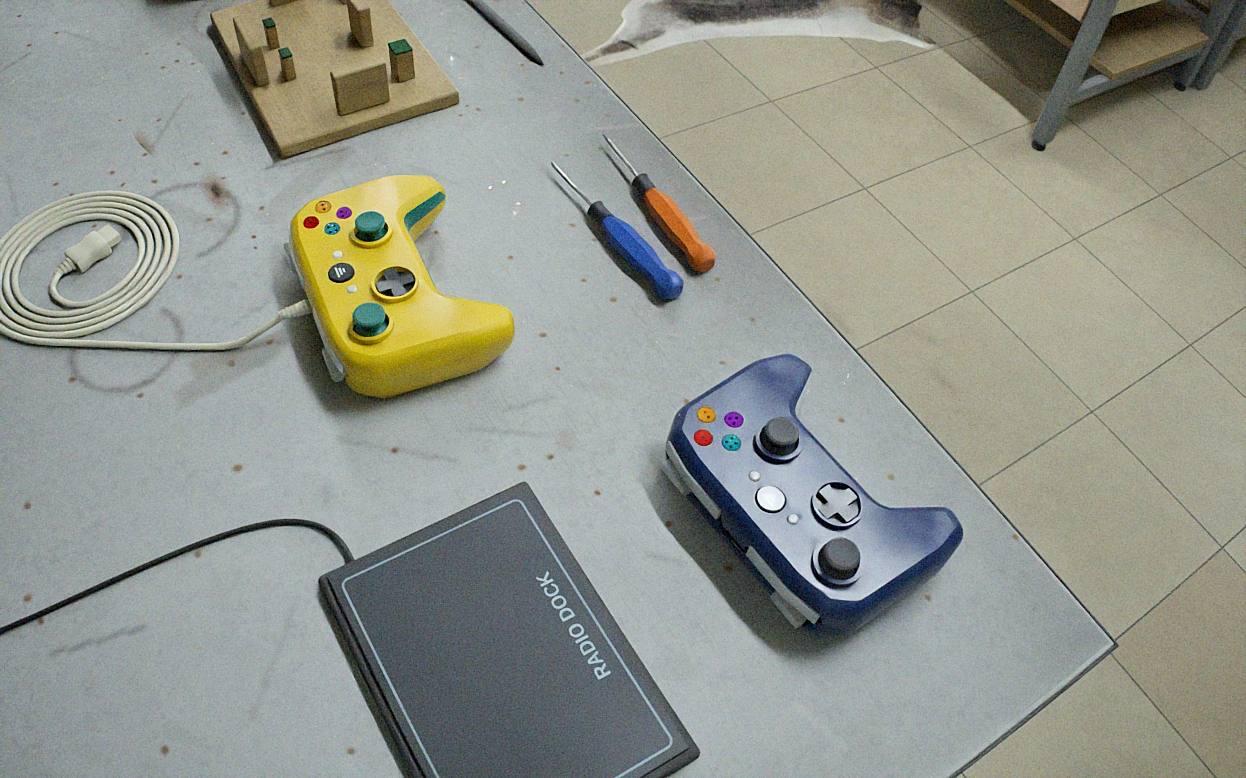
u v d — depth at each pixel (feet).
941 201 6.018
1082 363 5.267
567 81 2.449
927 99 6.697
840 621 1.495
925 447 1.826
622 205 2.175
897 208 5.939
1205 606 4.357
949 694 1.522
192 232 2.029
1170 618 4.309
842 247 5.681
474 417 1.792
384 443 1.741
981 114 6.648
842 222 5.816
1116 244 5.920
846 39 7.087
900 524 1.574
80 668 1.428
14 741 1.342
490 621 1.513
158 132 2.226
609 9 7.077
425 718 1.407
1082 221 6.027
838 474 1.626
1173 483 4.799
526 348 1.902
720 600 1.602
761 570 1.554
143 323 1.866
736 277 2.064
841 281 5.507
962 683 1.535
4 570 1.514
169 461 1.678
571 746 1.400
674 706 1.483
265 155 2.197
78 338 1.830
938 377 5.122
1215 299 5.691
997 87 6.882
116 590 1.517
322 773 1.372
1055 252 5.818
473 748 1.386
